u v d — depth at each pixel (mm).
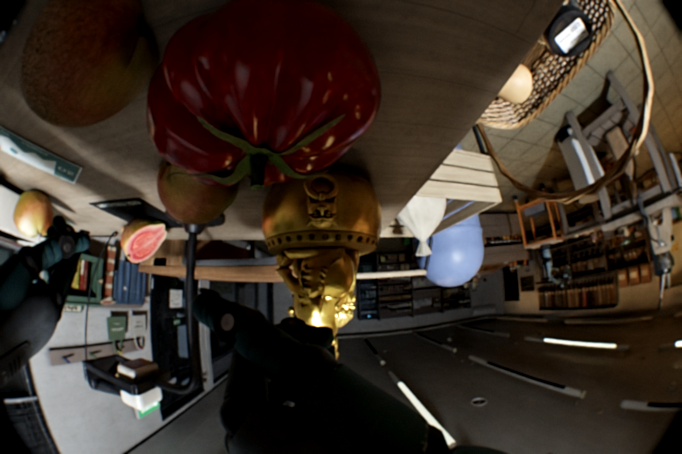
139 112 106
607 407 651
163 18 56
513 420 1280
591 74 682
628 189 938
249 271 713
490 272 3720
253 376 70
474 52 86
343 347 5339
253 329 73
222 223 327
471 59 91
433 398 2219
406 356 4181
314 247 201
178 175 154
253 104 50
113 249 1133
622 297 2155
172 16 57
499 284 6501
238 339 71
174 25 62
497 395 1857
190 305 263
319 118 58
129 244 258
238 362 76
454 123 144
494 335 4446
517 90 333
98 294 871
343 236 181
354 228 185
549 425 954
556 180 2149
